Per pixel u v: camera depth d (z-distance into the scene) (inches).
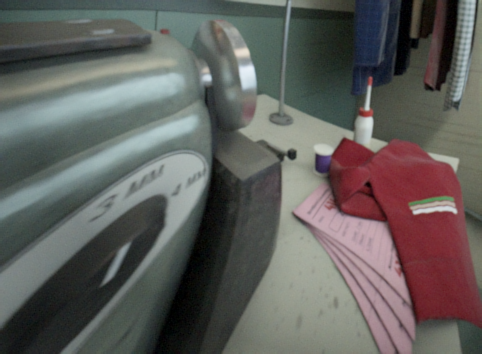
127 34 4.70
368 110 16.69
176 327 6.66
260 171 7.08
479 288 31.23
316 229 9.00
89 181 4.23
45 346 4.09
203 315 6.30
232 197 6.37
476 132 36.81
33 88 3.99
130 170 4.54
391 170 12.91
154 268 5.36
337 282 7.79
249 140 8.80
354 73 25.16
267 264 7.57
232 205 6.36
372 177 11.90
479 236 36.32
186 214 5.52
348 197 10.27
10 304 4.12
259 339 7.03
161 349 6.78
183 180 5.30
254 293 7.56
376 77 27.55
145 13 14.42
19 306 4.18
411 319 7.38
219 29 8.00
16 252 4.00
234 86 7.26
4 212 3.89
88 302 4.24
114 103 4.38
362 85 25.35
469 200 35.44
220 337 6.53
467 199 35.60
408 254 8.37
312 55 34.85
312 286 7.68
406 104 43.56
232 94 7.22
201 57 7.99
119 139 4.48
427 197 11.15
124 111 4.48
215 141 7.37
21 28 4.88
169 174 5.03
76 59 4.37
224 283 6.34
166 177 5.00
